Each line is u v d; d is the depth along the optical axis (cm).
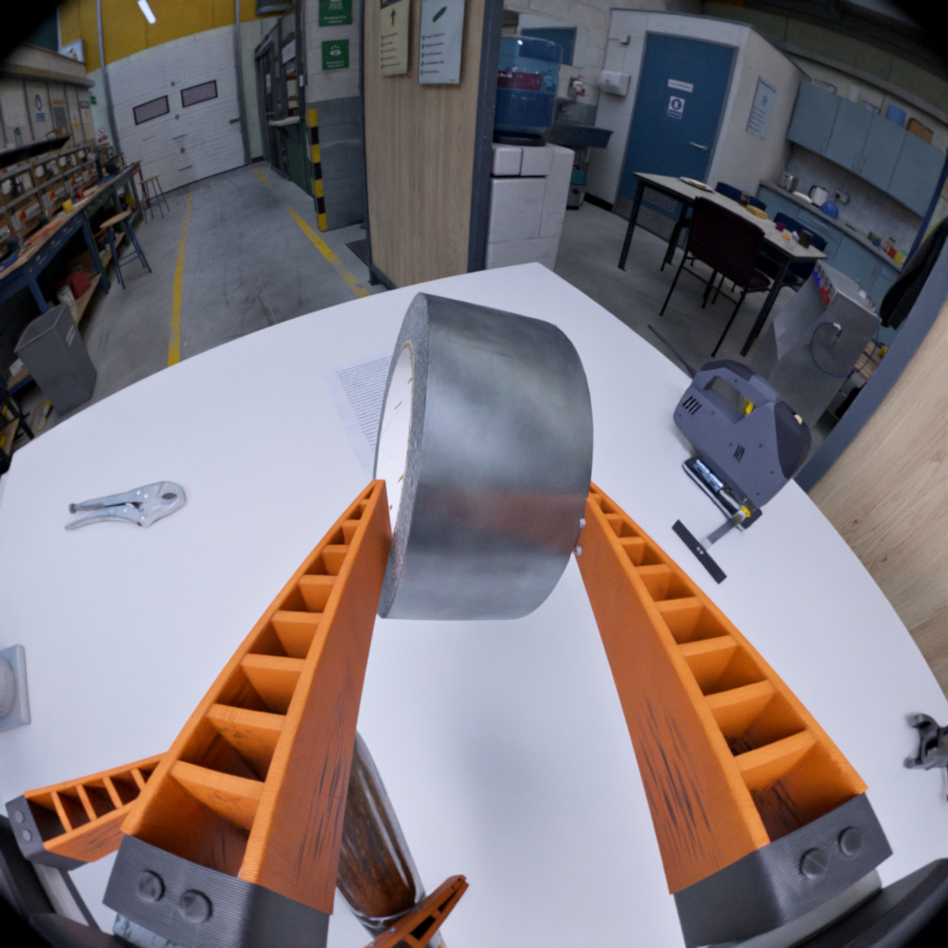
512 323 12.5
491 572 11.5
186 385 62.8
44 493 46.4
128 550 43.2
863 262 230.9
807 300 149.1
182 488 49.9
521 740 35.4
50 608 35.7
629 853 27.8
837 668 38.4
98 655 34.1
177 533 45.7
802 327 142.9
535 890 25.7
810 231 193.5
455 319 11.5
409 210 156.7
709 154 244.3
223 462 53.1
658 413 64.1
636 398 65.9
